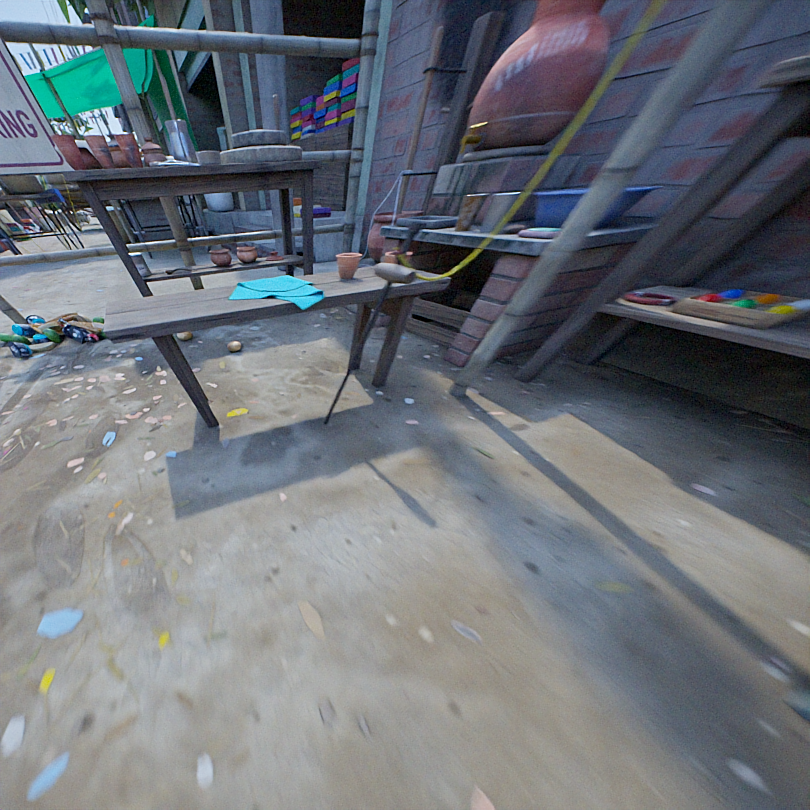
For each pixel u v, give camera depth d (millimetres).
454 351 1132
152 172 1103
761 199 663
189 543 622
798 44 597
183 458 827
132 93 1189
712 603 488
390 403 982
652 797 341
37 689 445
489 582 532
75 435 935
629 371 1053
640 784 349
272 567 573
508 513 639
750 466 703
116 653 477
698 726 382
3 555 624
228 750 387
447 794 350
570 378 1044
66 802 360
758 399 834
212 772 373
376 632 481
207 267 1619
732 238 717
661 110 405
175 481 761
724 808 333
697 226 798
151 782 370
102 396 1115
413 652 458
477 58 952
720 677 418
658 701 402
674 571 530
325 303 648
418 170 1433
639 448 767
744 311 598
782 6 594
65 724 415
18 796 366
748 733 375
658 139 427
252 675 446
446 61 1134
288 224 1669
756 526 587
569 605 497
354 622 494
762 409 836
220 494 720
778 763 355
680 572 528
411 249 1185
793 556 539
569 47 696
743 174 523
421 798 349
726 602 488
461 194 1013
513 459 760
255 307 601
